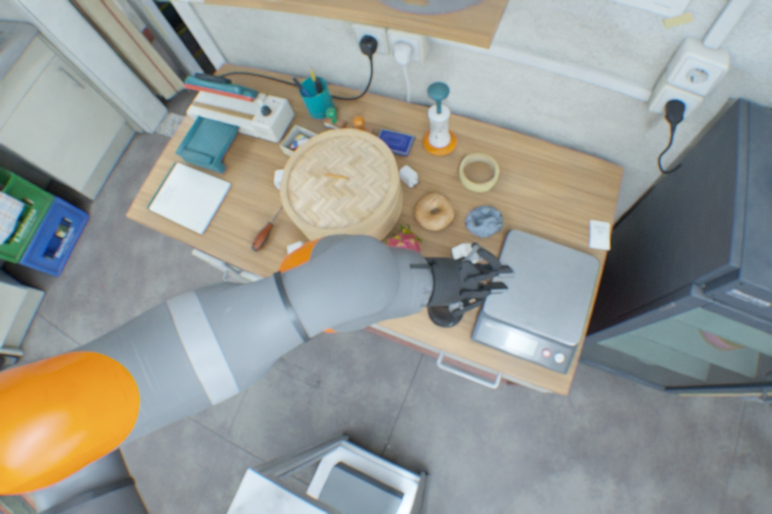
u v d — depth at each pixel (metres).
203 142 1.028
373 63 1.010
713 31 0.537
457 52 0.864
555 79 0.818
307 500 0.773
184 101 2.286
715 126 0.679
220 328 0.418
